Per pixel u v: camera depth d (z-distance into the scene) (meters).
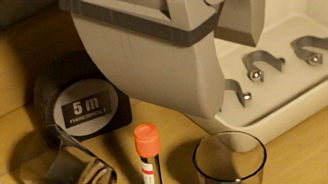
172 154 0.770
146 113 0.809
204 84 0.539
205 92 0.546
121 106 0.783
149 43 0.533
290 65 0.830
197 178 0.748
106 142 0.788
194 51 0.518
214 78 0.548
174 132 0.788
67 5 0.541
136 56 0.548
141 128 0.675
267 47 0.851
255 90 0.811
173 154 0.770
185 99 0.559
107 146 0.784
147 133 0.672
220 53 0.848
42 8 0.812
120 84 0.585
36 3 0.805
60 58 0.765
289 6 0.874
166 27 0.511
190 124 0.793
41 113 0.768
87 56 0.764
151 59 0.543
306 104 0.766
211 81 0.546
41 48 0.810
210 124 0.766
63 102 0.753
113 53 0.558
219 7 0.529
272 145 0.765
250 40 0.594
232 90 0.812
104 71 0.579
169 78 0.547
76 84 0.748
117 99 0.773
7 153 0.791
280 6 0.868
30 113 0.824
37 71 0.821
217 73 0.550
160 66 0.543
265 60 0.834
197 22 0.509
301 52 0.827
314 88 0.763
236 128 0.739
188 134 0.785
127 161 0.769
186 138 0.782
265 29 0.868
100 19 0.533
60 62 0.762
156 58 0.540
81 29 0.557
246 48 0.853
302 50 0.825
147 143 0.669
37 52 0.810
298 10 0.877
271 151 0.761
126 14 0.521
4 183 0.766
